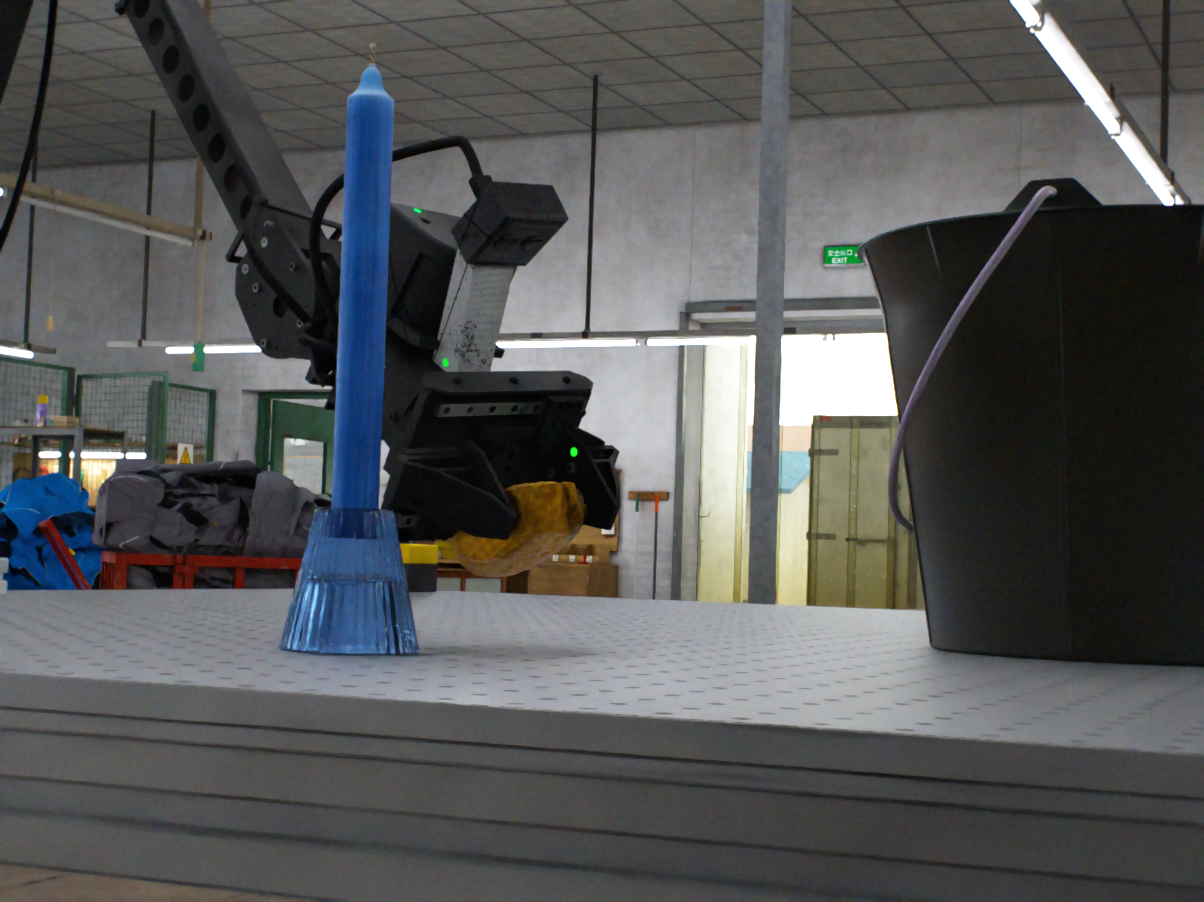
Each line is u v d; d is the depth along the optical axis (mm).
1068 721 616
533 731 596
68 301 16353
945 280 1053
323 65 12705
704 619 1526
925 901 565
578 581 13688
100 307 16210
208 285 15772
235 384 15601
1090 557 1013
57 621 1103
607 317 14280
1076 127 12948
